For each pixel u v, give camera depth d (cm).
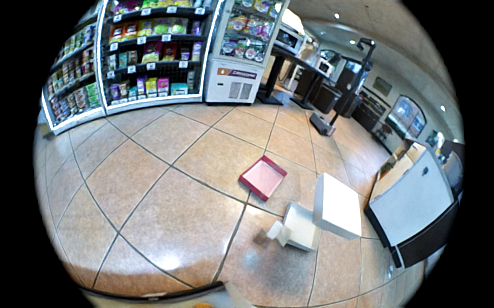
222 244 42.9
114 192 38.1
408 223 32.9
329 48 450.6
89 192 29.2
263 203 61.8
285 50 110.3
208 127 92.6
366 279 30.9
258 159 76.1
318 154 110.6
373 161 164.3
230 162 74.9
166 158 63.1
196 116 98.9
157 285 21.7
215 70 90.9
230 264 37.7
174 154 66.7
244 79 109.4
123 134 62.5
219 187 61.5
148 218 39.2
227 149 81.8
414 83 130.6
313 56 147.2
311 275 37.8
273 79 154.3
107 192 35.9
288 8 260.0
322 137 142.6
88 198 27.0
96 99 52.1
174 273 28.3
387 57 174.9
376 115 337.2
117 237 26.5
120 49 52.2
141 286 17.9
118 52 53.4
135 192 43.8
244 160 79.2
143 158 57.5
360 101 297.4
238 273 35.6
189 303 16.2
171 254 33.3
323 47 477.0
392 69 209.1
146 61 66.0
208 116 103.3
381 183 75.0
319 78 219.8
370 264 39.1
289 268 40.2
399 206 44.0
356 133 249.1
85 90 38.4
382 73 272.2
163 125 80.6
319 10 188.5
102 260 14.6
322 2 136.9
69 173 23.3
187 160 66.8
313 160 101.1
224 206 55.3
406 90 194.8
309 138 127.8
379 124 361.0
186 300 16.7
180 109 100.7
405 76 159.0
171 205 47.3
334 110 333.8
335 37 335.0
